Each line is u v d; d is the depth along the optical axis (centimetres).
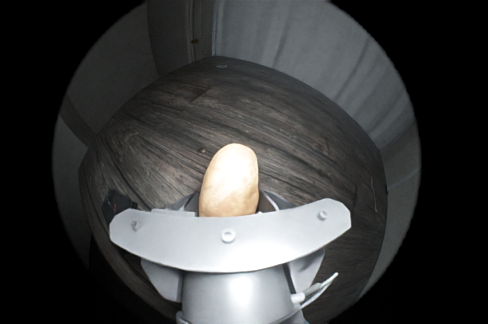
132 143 25.5
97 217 12.9
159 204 19.8
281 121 33.7
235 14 30.8
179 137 27.6
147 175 22.2
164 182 22.1
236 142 28.3
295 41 36.2
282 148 28.8
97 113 64.4
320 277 12.9
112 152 23.3
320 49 31.3
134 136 26.7
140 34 41.6
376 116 31.9
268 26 33.8
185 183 22.6
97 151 22.3
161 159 24.4
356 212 21.3
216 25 41.9
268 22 30.9
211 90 38.7
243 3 19.9
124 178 20.7
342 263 13.6
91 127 62.1
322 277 12.7
